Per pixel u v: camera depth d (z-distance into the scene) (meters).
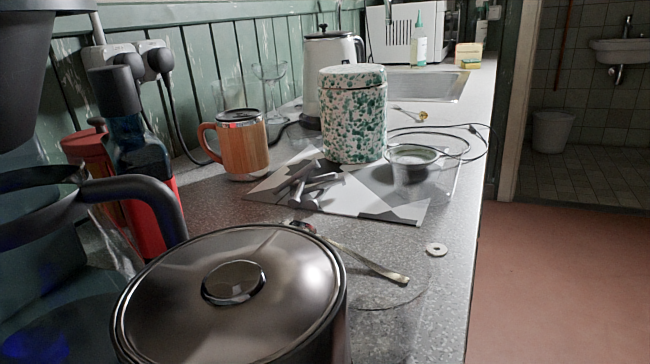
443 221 0.499
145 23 0.701
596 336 1.384
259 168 0.665
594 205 2.210
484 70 1.502
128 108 0.409
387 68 1.744
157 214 0.250
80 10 0.207
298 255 0.117
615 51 2.552
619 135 2.969
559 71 2.928
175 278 0.111
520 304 1.555
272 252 0.119
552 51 2.928
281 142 0.860
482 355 1.348
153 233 0.426
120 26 0.655
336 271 0.108
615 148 2.971
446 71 1.532
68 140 0.519
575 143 3.116
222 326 0.092
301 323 0.091
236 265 0.112
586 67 2.880
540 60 2.984
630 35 2.700
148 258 0.437
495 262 1.812
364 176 0.644
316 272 0.108
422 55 1.622
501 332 1.433
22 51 0.195
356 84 0.633
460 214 0.512
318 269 0.110
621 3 2.651
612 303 1.523
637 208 2.153
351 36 0.880
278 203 0.577
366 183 0.618
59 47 0.582
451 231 0.476
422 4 1.647
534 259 1.810
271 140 0.879
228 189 0.646
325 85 0.657
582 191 2.382
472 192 0.568
